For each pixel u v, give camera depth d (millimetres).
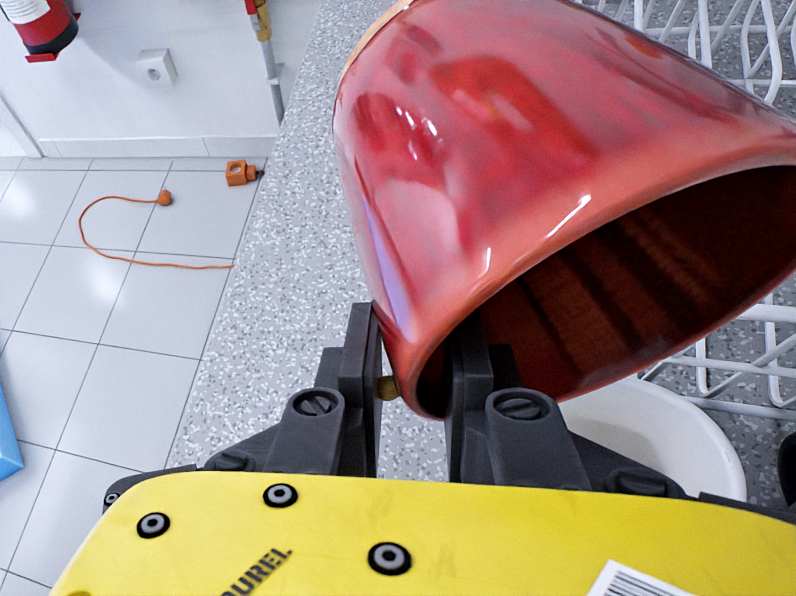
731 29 362
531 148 94
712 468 240
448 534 69
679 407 245
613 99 90
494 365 122
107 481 1412
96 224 1828
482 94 106
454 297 99
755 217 117
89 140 1904
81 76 1664
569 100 94
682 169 79
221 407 384
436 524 71
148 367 1523
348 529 72
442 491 77
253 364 391
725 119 82
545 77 99
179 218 1726
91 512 1389
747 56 351
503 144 98
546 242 87
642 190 81
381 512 74
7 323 1758
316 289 402
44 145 2001
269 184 458
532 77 101
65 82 1705
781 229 112
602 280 152
